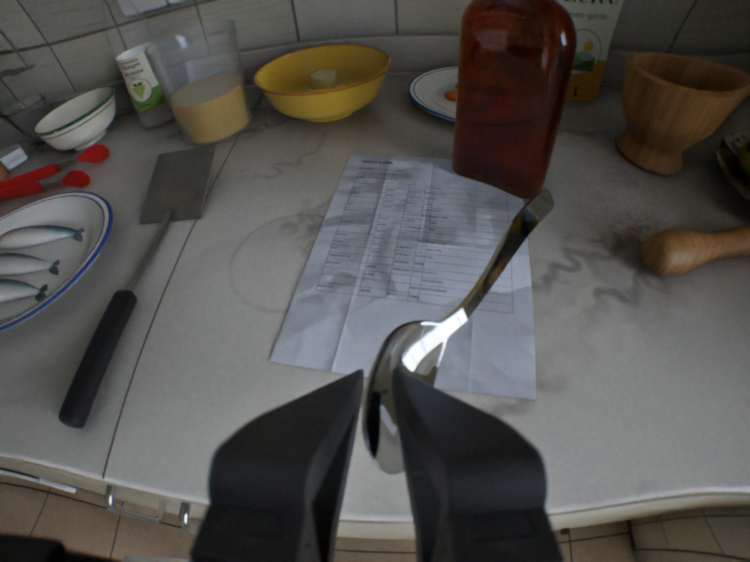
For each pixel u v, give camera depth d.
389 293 0.290
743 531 0.537
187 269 0.326
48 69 0.531
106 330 0.269
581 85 0.452
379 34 0.514
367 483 0.210
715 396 0.210
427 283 0.293
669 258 0.250
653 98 0.301
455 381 0.243
